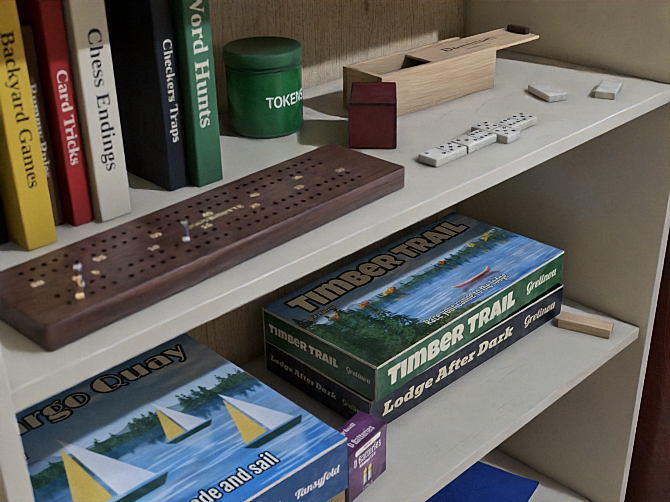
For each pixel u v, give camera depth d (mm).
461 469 1079
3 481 605
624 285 1325
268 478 850
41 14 735
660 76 1178
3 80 714
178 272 704
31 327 643
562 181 1342
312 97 1146
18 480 613
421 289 1220
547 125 1040
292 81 1001
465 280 1240
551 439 1532
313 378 1165
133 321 676
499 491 1441
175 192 888
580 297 1389
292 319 1158
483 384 1211
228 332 1221
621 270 1320
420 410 1163
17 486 614
